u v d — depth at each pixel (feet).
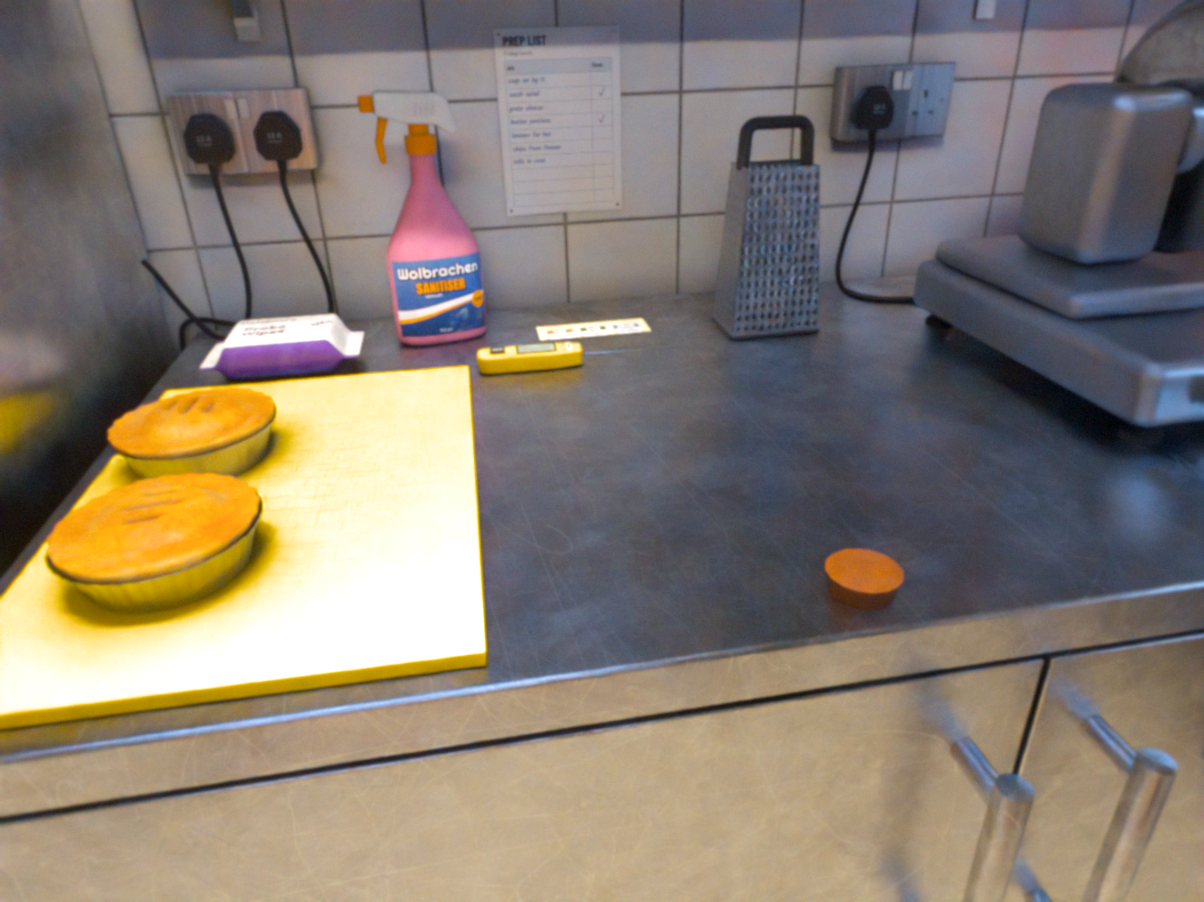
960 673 1.666
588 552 1.836
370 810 1.541
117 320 2.816
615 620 1.621
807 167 2.851
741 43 3.244
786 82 3.341
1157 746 1.893
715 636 1.570
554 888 1.735
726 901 1.862
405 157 3.209
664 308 3.432
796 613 1.625
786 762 1.689
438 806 1.568
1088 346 2.289
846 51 3.329
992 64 3.457
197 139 2.880
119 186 2.955
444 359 2.962
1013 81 3.513
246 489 1.798
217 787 1.462
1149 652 1.740
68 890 1.495
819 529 1.893
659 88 3.264
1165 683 1.796
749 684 1.571
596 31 3.126
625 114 3.284
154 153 3.049
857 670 1.607
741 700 1.615
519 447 2.313
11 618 1.617
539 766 1.569
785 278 2.998
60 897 1.499
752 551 1.821
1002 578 1.708
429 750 1.524
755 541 1.856
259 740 1.421
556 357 2.813
